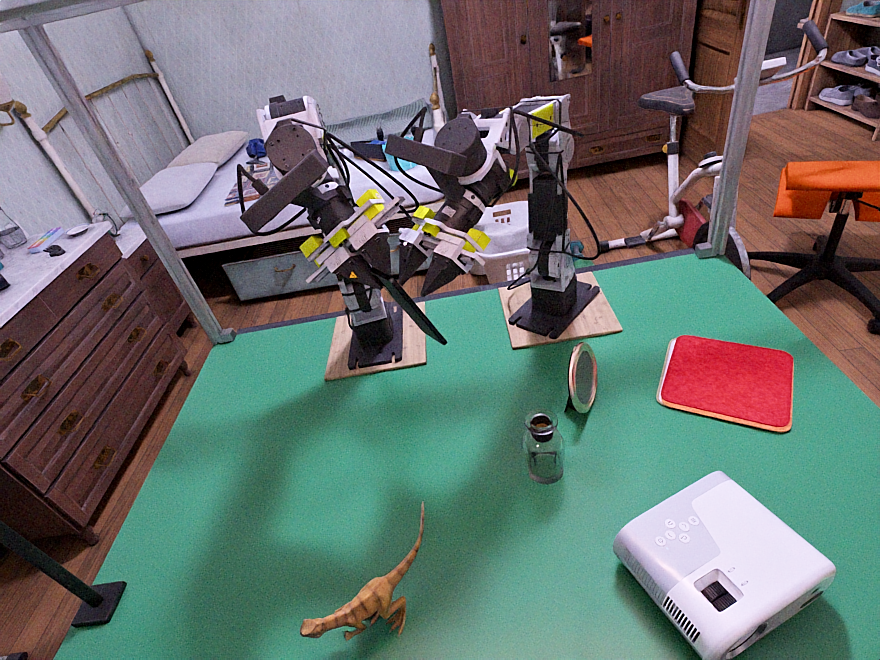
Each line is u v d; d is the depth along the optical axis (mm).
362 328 1151
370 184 2680
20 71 2509
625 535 664
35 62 2607
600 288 1205
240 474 977
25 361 1721
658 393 929
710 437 842
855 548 673
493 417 966
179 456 1048
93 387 1985
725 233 1193
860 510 709
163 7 3394
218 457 1024
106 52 3155
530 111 812
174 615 782
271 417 1087
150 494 983
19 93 2481
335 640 706
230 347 1328
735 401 879
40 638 1691
